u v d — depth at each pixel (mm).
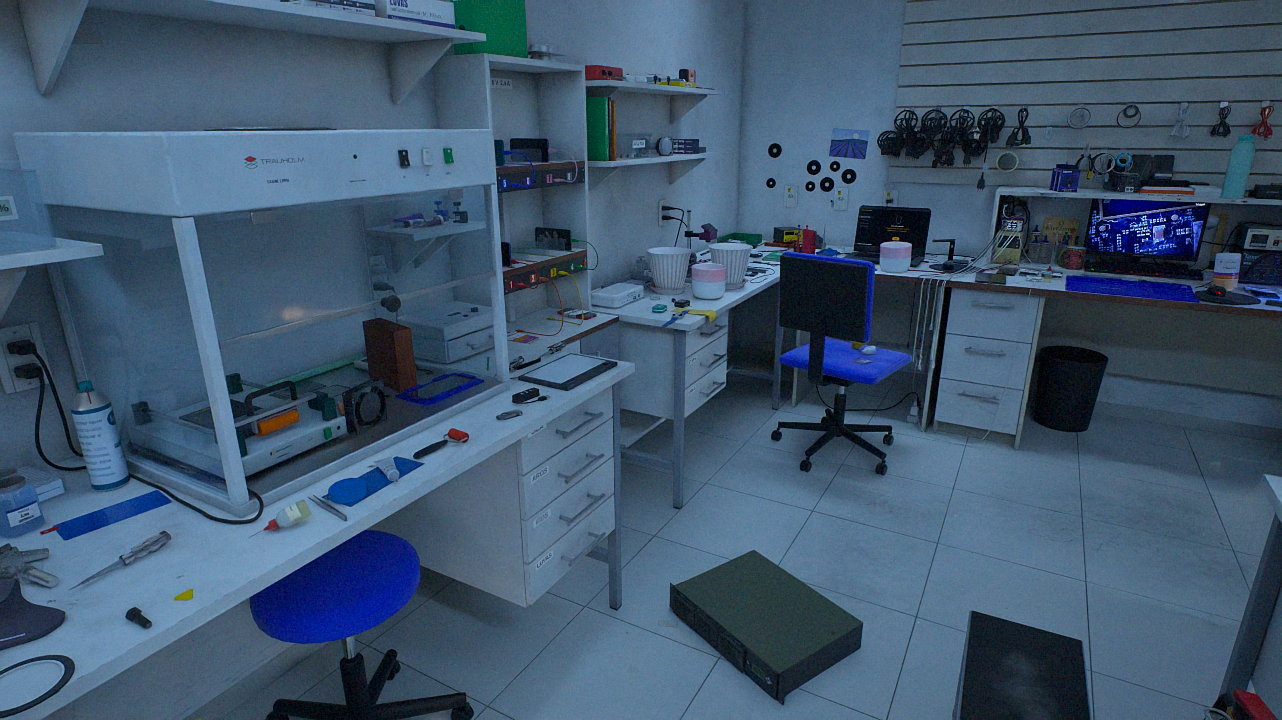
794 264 2841
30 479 1251
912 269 3374
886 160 3788
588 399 1834
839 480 2953
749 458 3151
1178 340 3296
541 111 2483
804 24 3809
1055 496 2816
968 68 3470
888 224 3667
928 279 3181
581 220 2524
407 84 1908
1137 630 2070
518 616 2145
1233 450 3202
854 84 3765
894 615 2140
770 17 3886
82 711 1493
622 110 2985
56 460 1385
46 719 1437
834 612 2020
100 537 1128
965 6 3407
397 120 1978
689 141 3201
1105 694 1839
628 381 2728
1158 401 3467
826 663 1918
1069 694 1246
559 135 2473
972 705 1223
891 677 1899
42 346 1328
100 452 1247
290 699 1716
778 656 1854
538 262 2307
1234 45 2970
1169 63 3090
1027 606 2176
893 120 3718
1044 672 1296
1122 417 3562
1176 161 3169
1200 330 3244
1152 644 2014
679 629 2085
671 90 2877
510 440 1504
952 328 3216
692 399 2685
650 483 2937
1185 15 3021
